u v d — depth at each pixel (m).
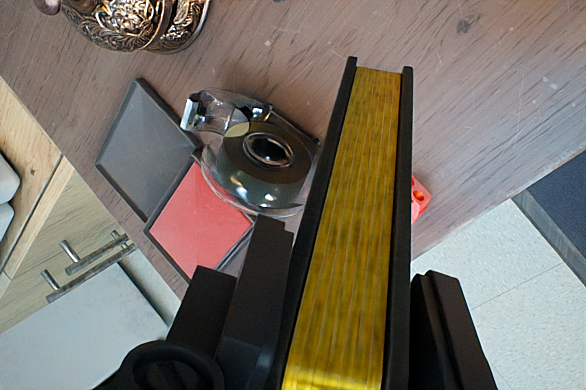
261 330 0.081
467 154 0.352
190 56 0.439
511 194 0.347
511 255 1.192
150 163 0.507
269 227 0.108
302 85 0.396
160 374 0.072
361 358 0.096
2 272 0.826
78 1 0.384
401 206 0.129
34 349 1.640
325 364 0.094
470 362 0.090
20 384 1.580
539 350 1.243
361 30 0.357
